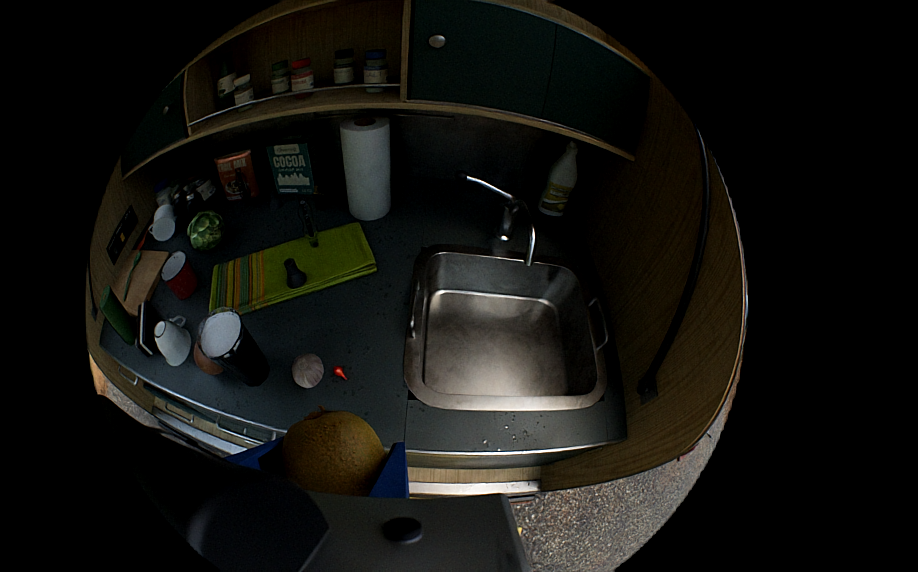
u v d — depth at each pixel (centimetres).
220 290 55.4
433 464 67.5
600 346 52.4
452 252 64.7
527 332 67.9
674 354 34.3
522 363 63.7
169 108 33.1
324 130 68.9
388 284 60.0
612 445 47.3
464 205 74.3
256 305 54.6
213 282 55.8
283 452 11.4
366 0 32.4
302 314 55.6
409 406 47.2
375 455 11.7
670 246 36.6
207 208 67.3
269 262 60.6
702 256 26.2
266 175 80.5
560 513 104.4
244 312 54.1
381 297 58.3
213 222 58.0
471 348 65.4
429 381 61.1
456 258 65.7
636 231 47.6
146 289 54.4
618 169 51.5
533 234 48.0
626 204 50.4
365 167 57.7
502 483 76.6
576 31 23.9
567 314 65.8
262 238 66.3
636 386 44.3
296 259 61.2
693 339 29.5
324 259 61.3
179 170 73.4
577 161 69.0
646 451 35.3
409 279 60.8
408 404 47.4
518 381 61.4
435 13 28.4
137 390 69.1
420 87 41.9
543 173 74.7
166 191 71.8
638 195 45.3
